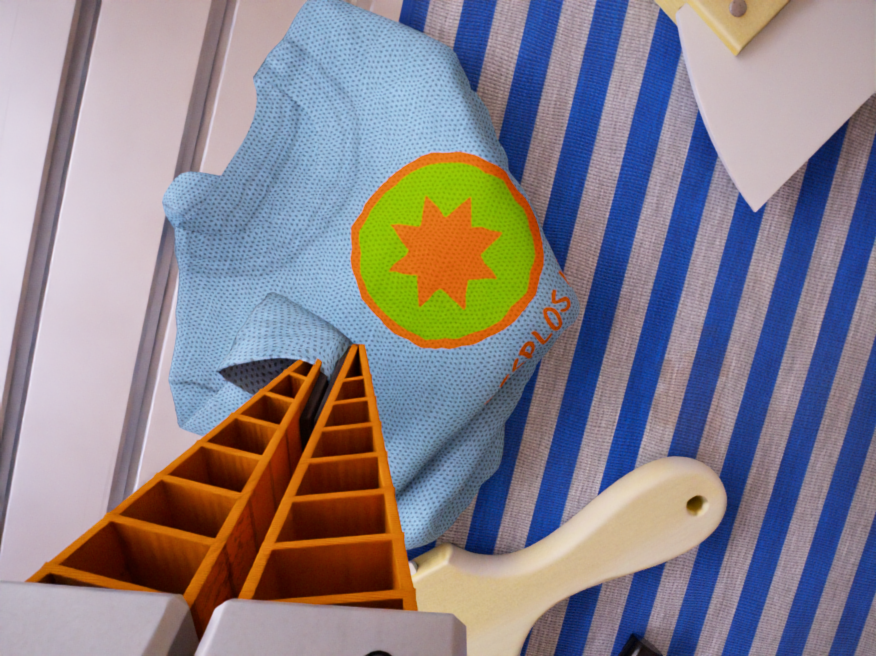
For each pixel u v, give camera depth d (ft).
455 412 0.699
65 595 0.192
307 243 0.737
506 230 0.691
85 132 0.742
